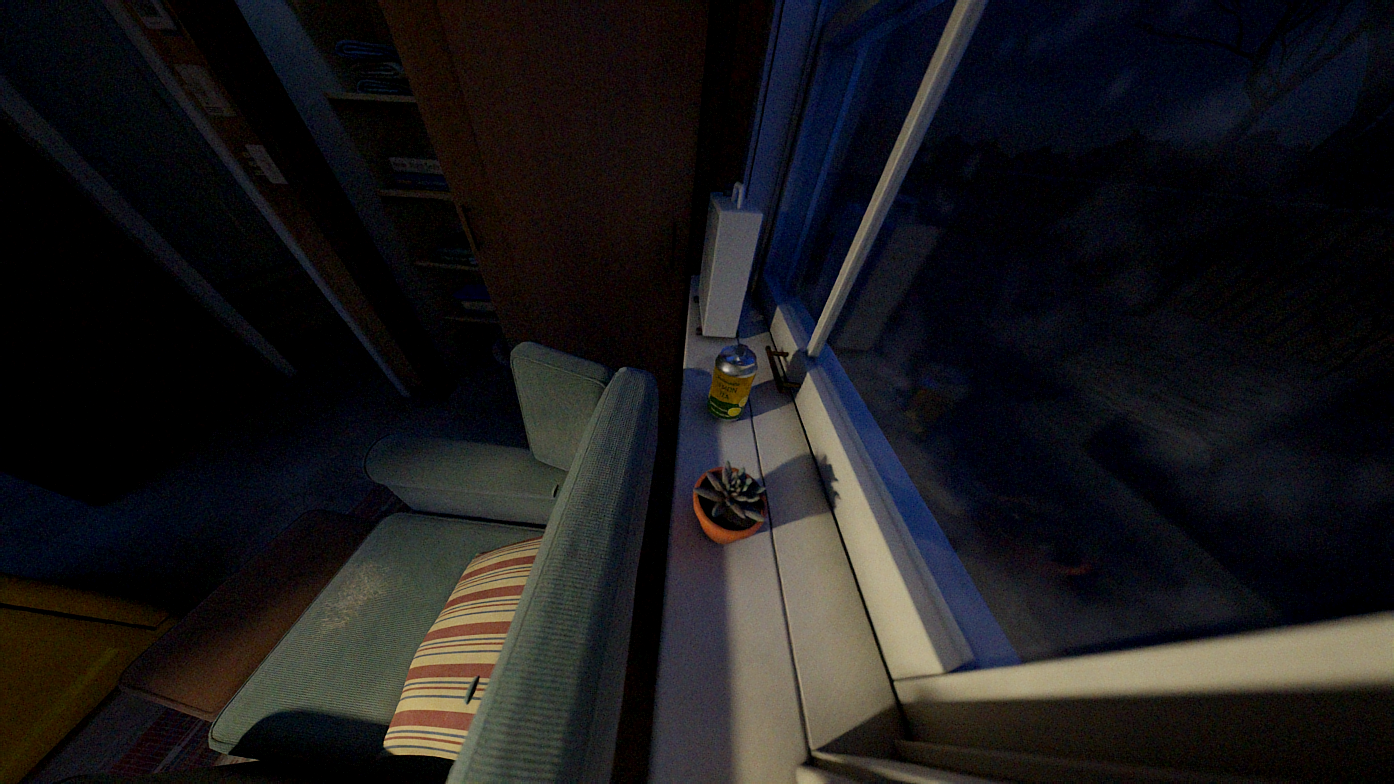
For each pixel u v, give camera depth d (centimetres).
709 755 22.4
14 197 104.7
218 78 90.4
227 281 218.6
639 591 112.0
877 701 25.1
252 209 226.5
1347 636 8.8
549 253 120.3
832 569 32.9
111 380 125.9
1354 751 8.5
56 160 113.7
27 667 72.5
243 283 220.0
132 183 176.6
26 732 72.8
